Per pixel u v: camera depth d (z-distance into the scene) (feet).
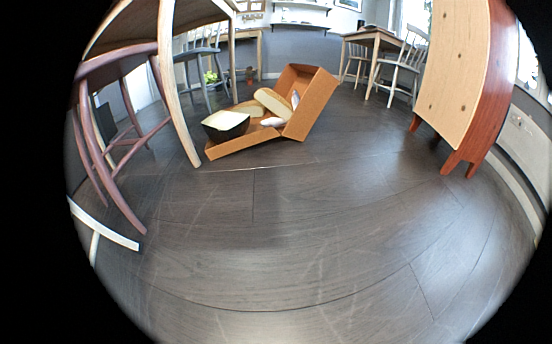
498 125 0.695
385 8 4.290
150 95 4.474
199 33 3.688
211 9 1.269
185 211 0.829
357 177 1.366
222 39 4.058
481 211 0.792
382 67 5.667
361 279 0.601
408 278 0.535
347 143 1.876
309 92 1.447
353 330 0.302
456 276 0.369
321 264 0.701
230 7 1.458
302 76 2.305
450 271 0.438
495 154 1.574
